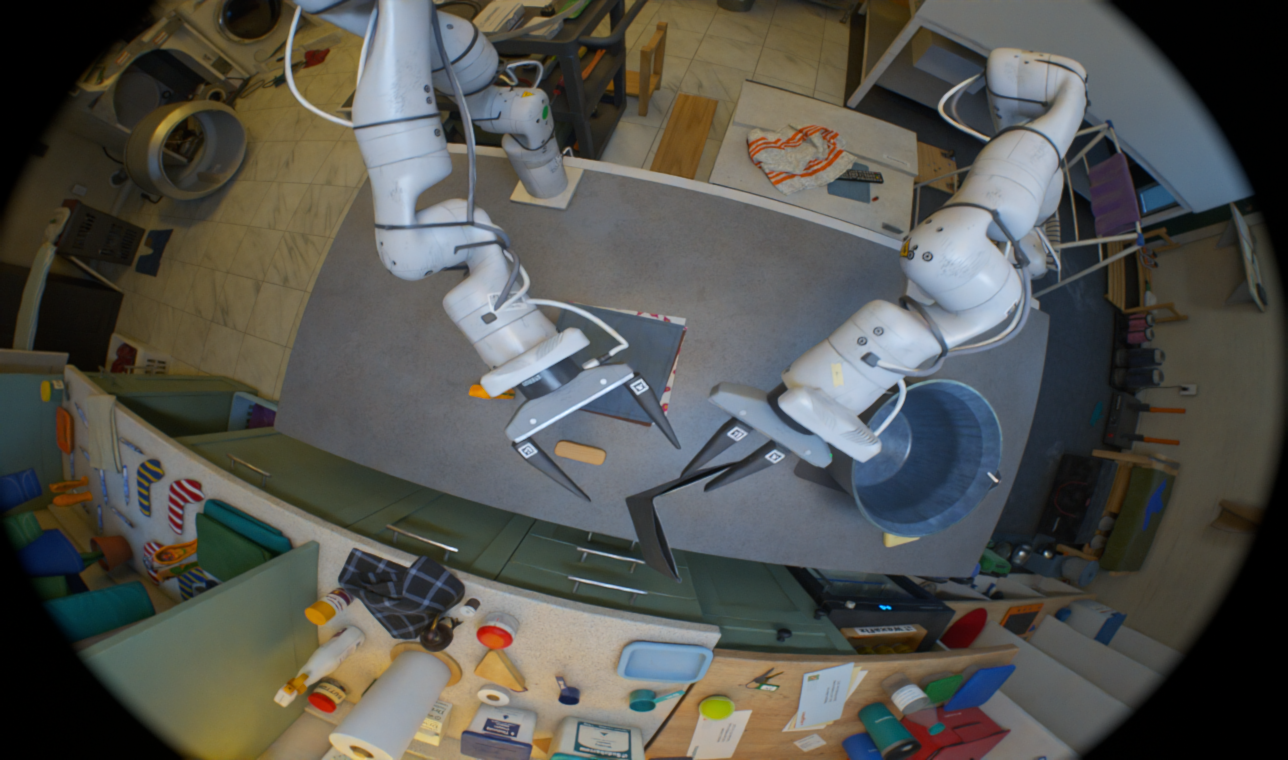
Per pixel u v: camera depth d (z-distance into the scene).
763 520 0.823
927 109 1.610
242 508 0.618
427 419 0.829
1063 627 0.921
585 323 0.834
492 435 0.828
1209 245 0.969
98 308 1.341
